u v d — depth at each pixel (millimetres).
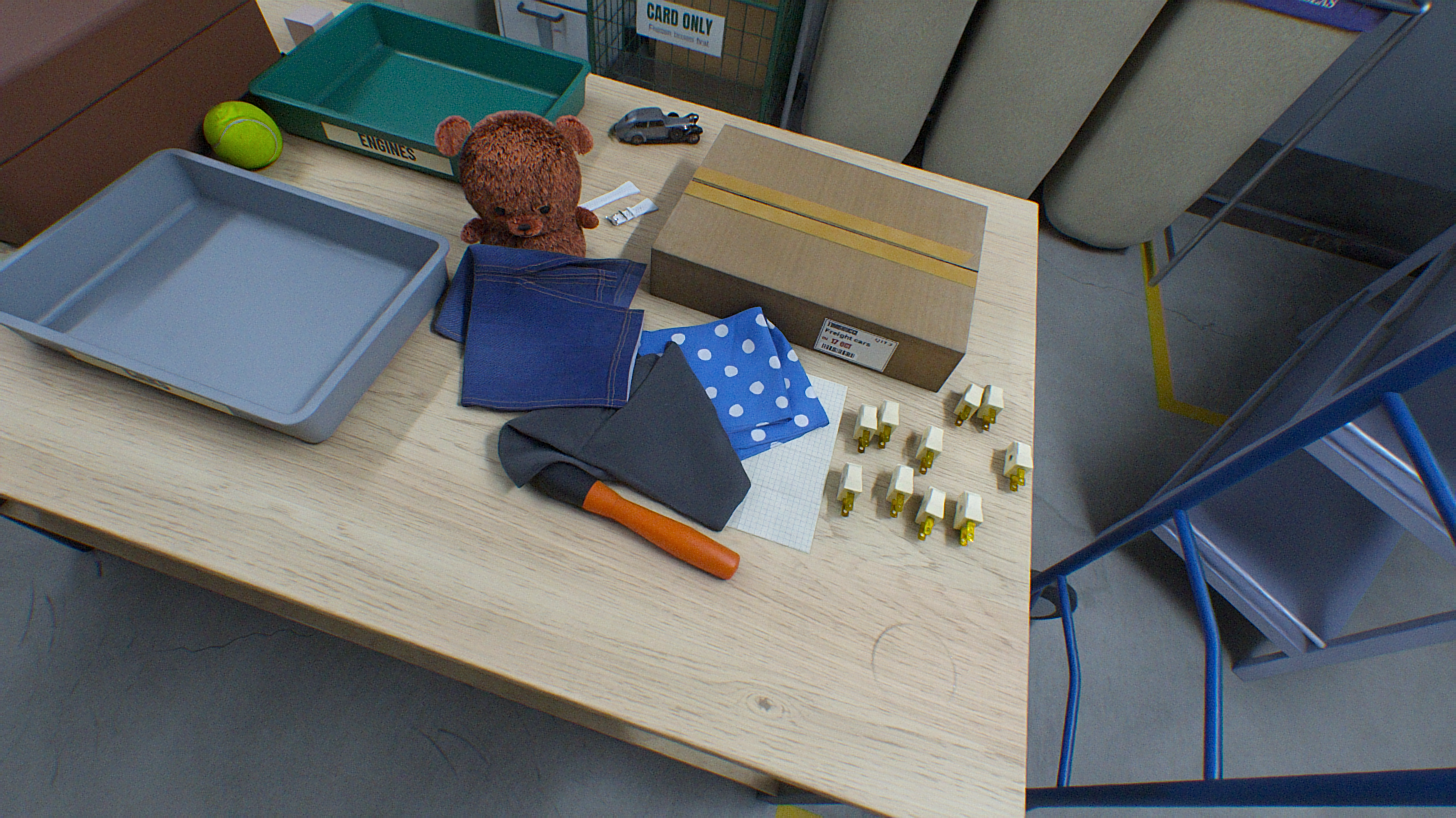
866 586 512
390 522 495
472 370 568
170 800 1059
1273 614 1279
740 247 611
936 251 639
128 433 509
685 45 1839
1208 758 684
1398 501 1000
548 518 511
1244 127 1637
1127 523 935
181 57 630
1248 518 1398
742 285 597
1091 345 1881
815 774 435
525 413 561
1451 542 969
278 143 673
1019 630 507
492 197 532
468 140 535
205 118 638
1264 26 1456
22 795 1041
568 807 1118
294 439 523
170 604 1219
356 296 605
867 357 616
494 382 566
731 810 1144
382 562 478
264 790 1081
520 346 588
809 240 627
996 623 507
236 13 672
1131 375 1834
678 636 474
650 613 480
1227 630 1442
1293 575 1333
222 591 1041
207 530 476
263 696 1155
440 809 1095
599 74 2241
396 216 671
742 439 566
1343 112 2014
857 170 697
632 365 573
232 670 1172
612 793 1137
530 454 520
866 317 580
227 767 1092
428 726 1160
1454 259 1288
